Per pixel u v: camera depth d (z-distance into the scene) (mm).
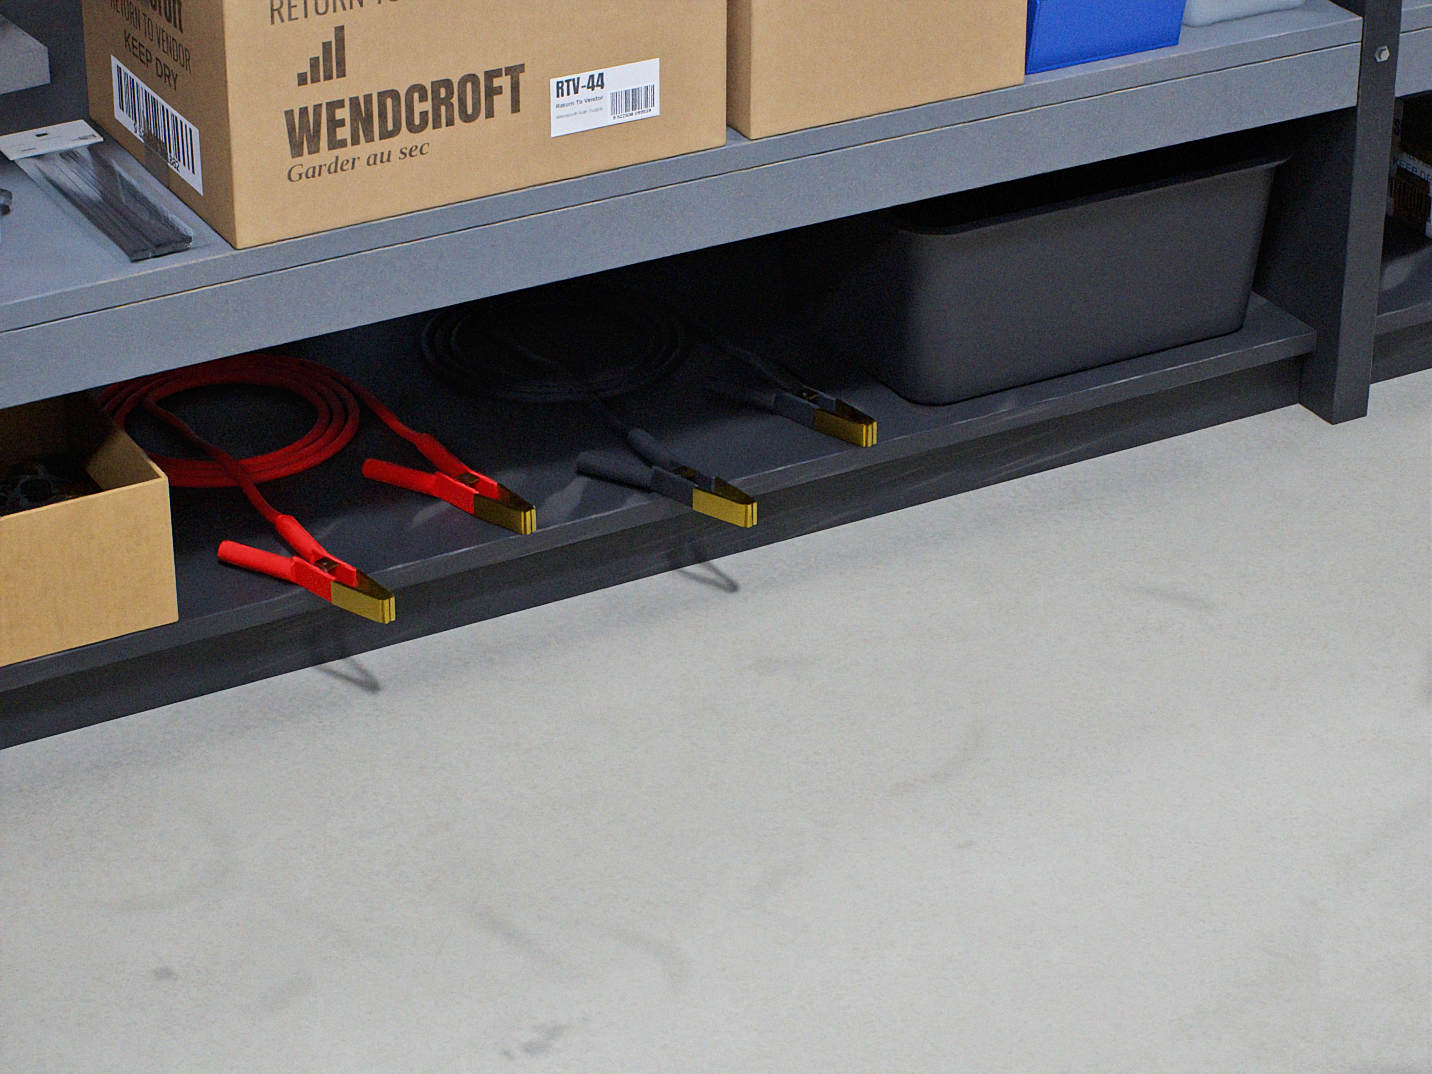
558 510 2902
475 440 3010
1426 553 3011
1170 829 2644
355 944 2515
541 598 2928
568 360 3143
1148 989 2469
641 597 2944
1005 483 3119
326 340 3179
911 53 2822
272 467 2953
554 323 3209
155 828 2642
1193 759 2728
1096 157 2957
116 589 2706
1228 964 2494
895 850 2620
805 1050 2409
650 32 2696
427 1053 2405
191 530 2872
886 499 3063
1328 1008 2448
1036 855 2614
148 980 2475
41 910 2548
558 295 3241
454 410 3058
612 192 2740
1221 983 2474
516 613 2921
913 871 2596
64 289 2547
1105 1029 2428
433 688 2818
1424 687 2820
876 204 2867
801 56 2773
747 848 2622
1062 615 2919
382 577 2819
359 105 2602
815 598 2943
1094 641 2883
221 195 2603
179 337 2608
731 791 2689
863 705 2797
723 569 2985
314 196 2614
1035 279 3042
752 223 2816
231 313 2621
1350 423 3222
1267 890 2574
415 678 2831
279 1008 2448
